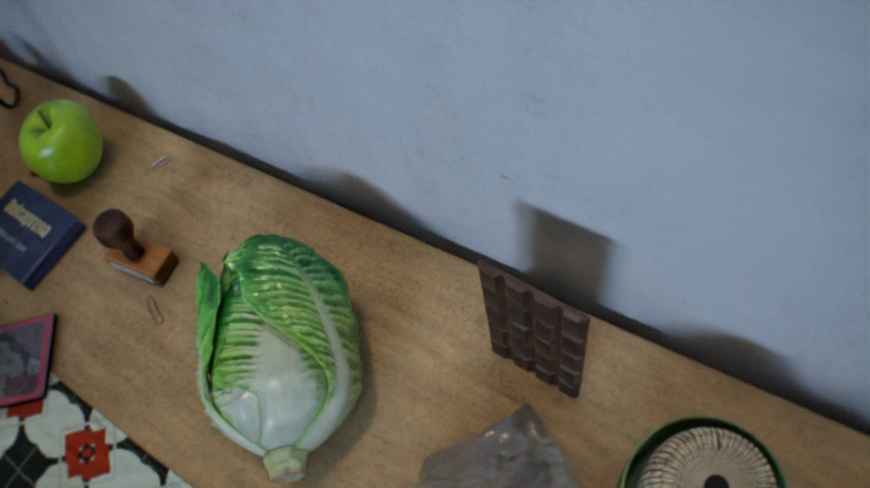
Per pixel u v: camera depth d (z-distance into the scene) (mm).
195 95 569
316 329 399
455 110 381
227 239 550
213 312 404
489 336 465
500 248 490
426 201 494
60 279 555
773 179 287
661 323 448
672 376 428
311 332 396
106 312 527
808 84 237
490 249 500
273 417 369
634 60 278
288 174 599
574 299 491
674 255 377
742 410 407
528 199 415
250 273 413
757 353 410
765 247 326
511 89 339
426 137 422
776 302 357
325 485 423
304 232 541
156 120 681
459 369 455
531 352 417
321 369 389
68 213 573
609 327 455
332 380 386
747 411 406
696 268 375
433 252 511
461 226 496
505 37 310
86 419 473
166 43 516
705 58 256
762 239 323
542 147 364
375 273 508
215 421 388
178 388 478
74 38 621
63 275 557
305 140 522
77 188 616
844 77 225
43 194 620
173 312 517
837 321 338
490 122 372
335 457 433
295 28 400
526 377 444
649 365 435
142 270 520
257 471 434
